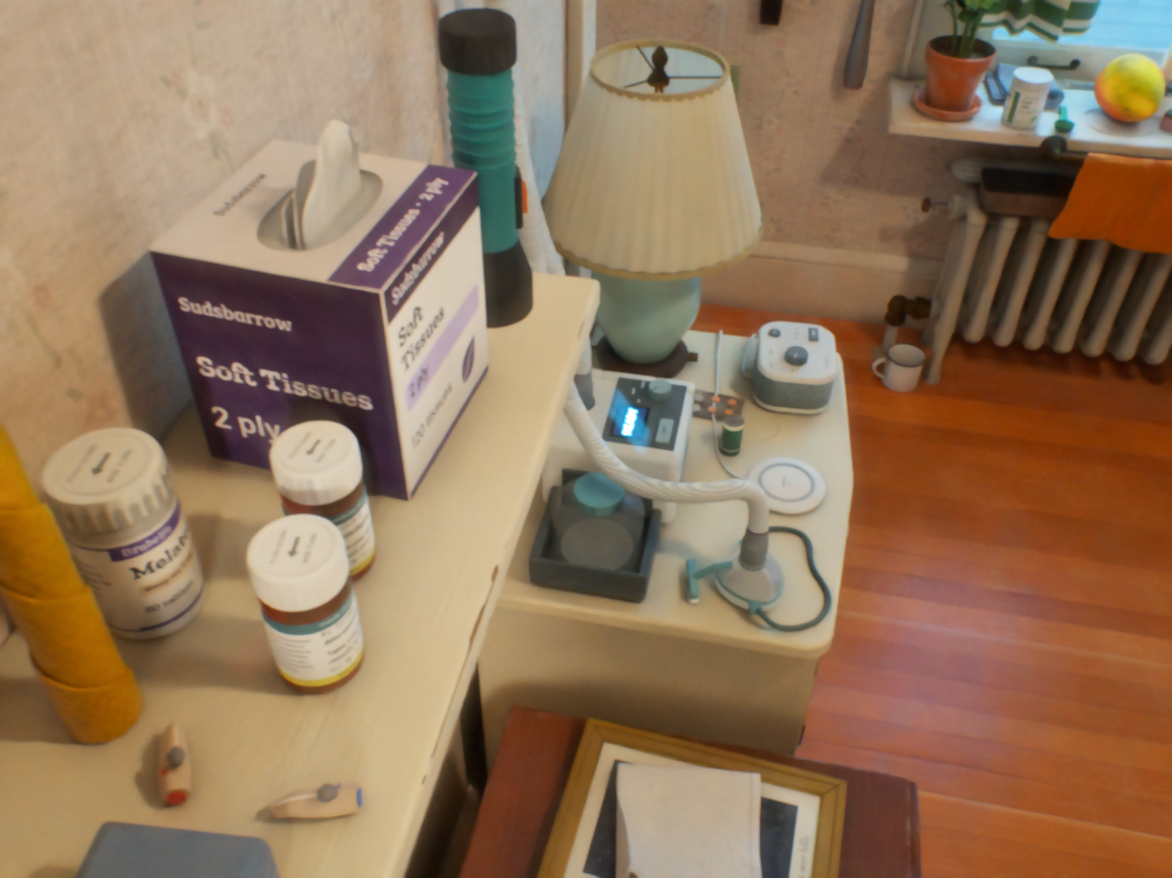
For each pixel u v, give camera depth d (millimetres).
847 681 1831
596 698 1257
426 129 912
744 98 2348
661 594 1143
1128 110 2018
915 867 1070
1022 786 1685
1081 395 2428
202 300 476
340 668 433
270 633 419
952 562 2040
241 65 591
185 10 530
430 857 1316
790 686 1168
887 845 1081
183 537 446
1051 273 2237
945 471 2232
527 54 1223
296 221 472
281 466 438
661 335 1351
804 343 1384
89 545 419
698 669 1181
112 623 453
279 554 402
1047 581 2006
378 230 479
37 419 463
